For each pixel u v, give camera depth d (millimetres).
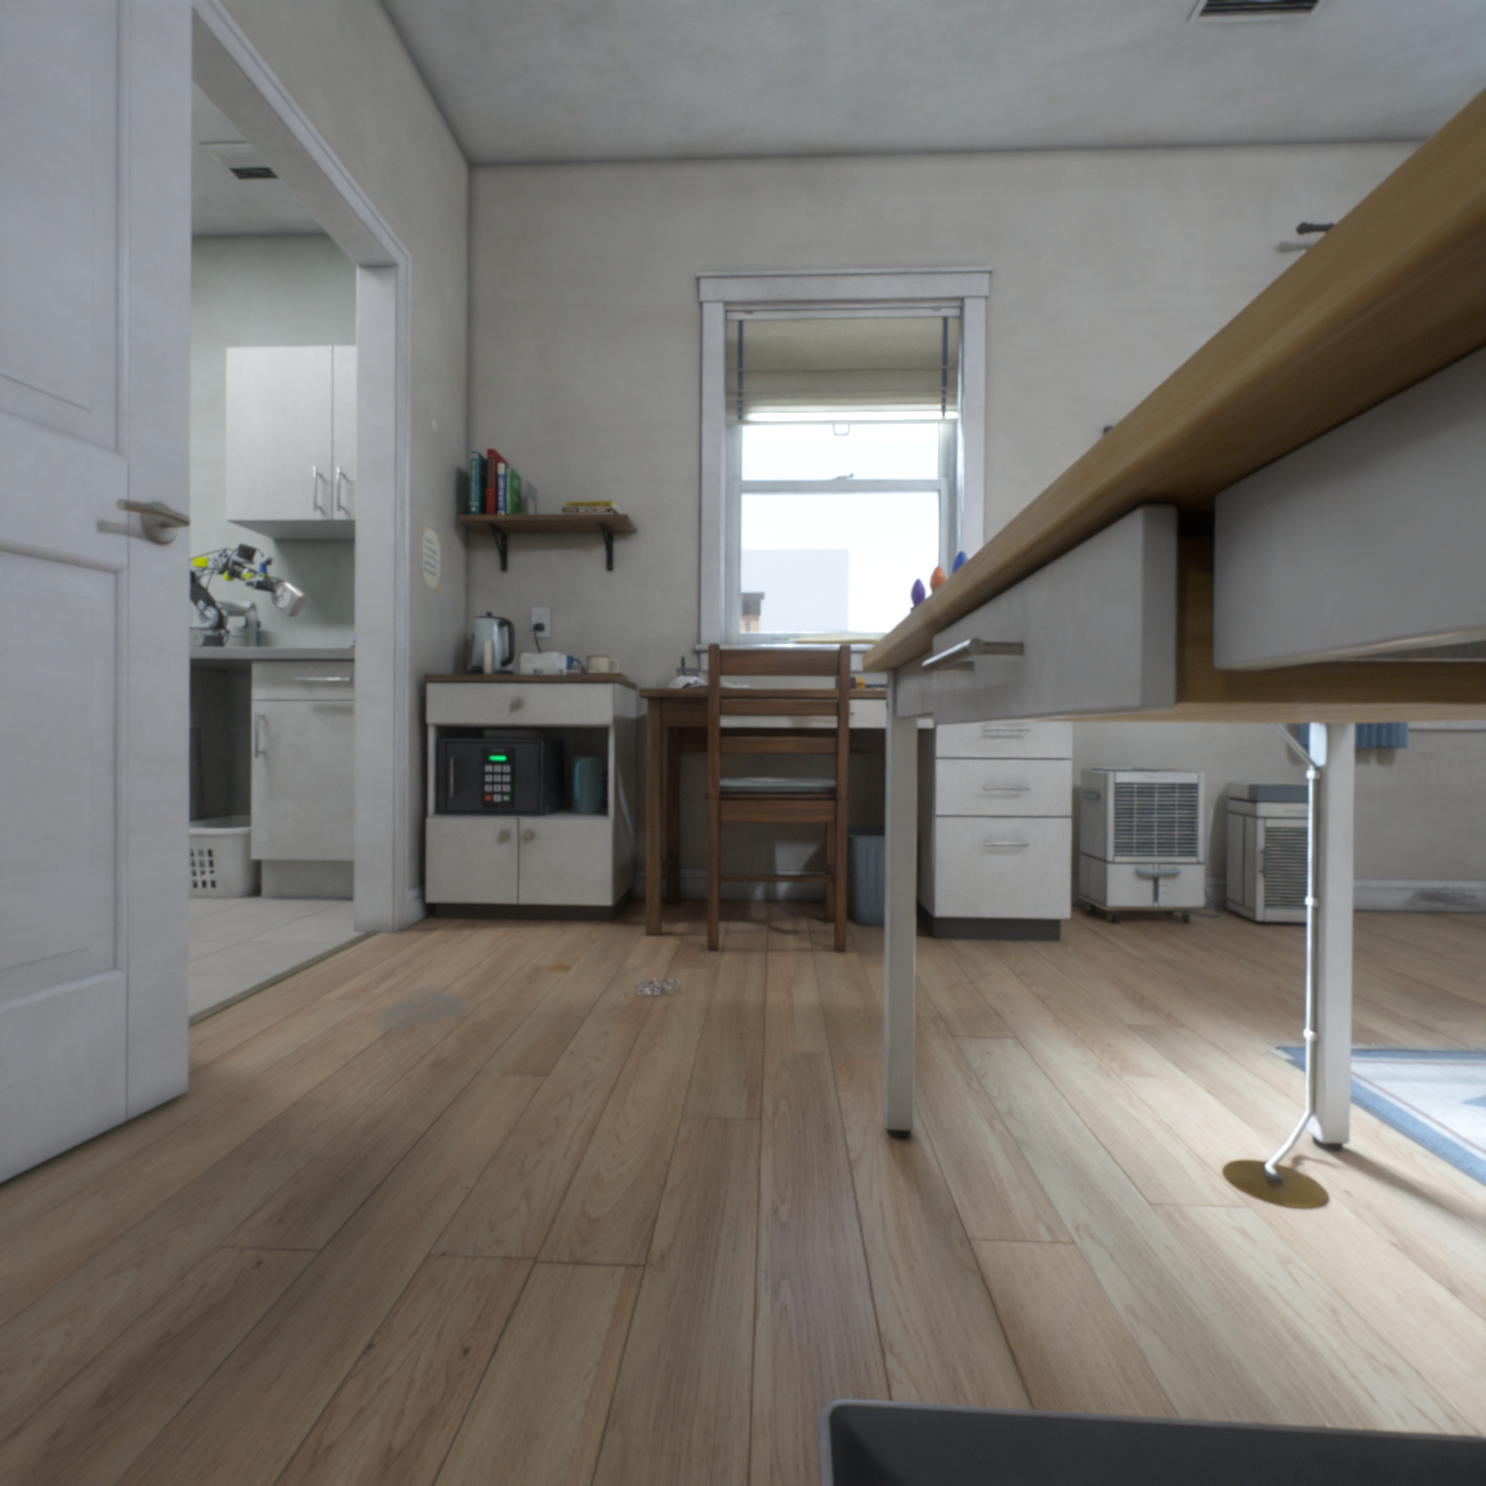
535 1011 1835
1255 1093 1437
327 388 3259
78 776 1206
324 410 3260
